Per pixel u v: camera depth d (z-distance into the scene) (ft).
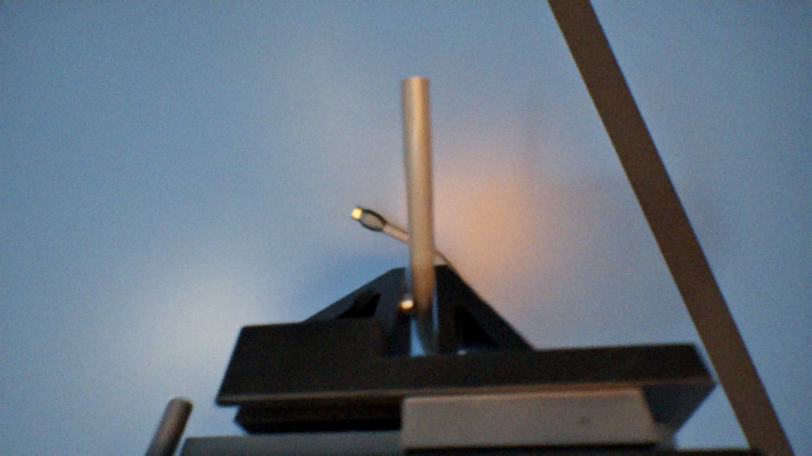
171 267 0.878
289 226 0.872
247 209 0.872
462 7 0.855
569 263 0.867
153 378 0.885
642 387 0.222
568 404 0.224
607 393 0.225
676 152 0.857
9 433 0.893
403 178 0.866
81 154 0.874
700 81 0.853
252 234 0.874
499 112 0.860
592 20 0.851
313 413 0.266
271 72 0.863
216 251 0.876
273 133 0.867
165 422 0.255
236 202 0.872
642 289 0.866
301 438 0.248
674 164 0.858
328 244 0.872
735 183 0.858
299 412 0.267
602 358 0.231
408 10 0.856
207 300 0.879
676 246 0.862
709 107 0.854
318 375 0.248
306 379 0.247
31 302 0.884
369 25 0.858
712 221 0.860
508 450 0.219
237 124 0.867
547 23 0.853
